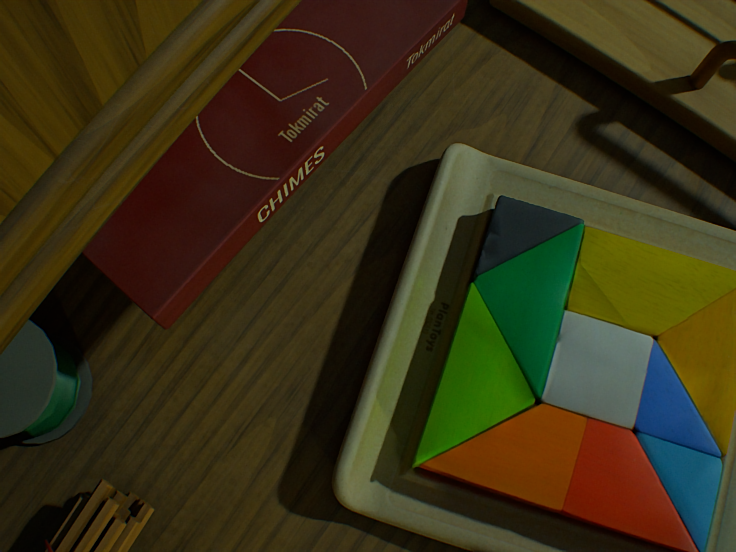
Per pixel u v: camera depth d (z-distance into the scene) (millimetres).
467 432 271
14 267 128
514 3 345
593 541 269
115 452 287
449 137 339
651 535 254
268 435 292
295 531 281
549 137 341
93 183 138
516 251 295
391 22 281
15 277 131
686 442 265
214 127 263
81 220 142
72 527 250
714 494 259
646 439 267
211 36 144
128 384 296
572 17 341
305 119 266
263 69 272
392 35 279
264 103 267
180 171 257
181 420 292
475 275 293
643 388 274
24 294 137
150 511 268
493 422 272
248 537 279
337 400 298
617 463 265
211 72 155
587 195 318
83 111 122
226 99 267
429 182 331
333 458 291
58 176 128
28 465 283
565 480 264
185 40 139
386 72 274
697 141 345
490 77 350
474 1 365
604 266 292
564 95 349
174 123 152
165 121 150
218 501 283
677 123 341
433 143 337
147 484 283
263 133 263
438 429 272
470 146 338
